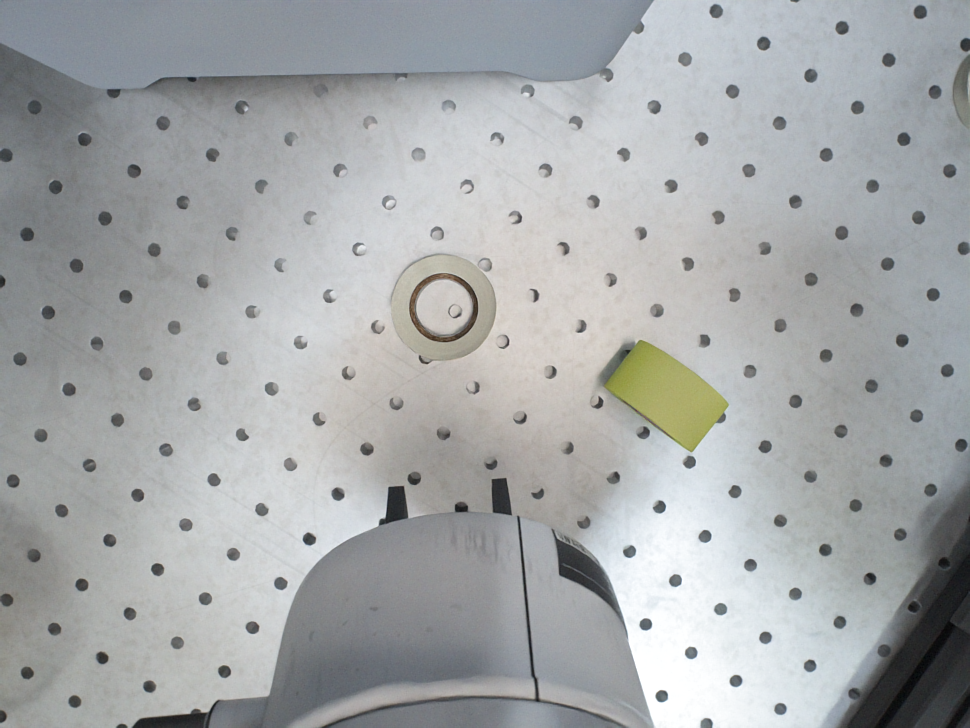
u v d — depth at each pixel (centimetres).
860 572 32.2
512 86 30.6
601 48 26.6
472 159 30.8
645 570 32.1
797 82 30.8
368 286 31.1
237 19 22.9
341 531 31.8
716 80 30.7
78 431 31.3
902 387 31.7
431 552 13.9
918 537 32.1
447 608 12.7
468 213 30.9
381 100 30.6
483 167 30.8
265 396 31.3
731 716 32.6
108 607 31.8
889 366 31.6
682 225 31.1
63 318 31.0
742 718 32.6
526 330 31.3
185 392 31.3
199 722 13.3
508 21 23.6
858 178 31.1
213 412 31.4
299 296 31.1
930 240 31.3
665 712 32.5
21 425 31.3
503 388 31.5
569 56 27.3
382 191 30.8
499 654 11.8
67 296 30.9
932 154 31.0
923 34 30.7
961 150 31.1
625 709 10.8
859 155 31.0
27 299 30.9
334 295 32.3
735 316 31.4
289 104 30.6
